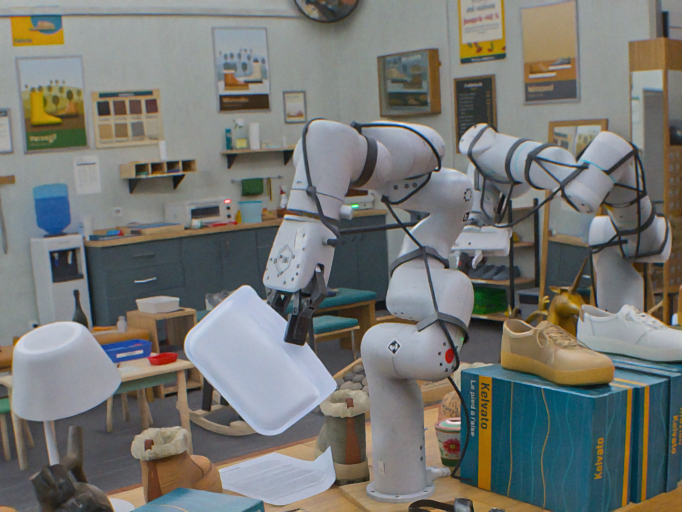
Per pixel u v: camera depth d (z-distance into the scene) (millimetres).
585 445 1631
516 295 7714
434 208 1709
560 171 2196
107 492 4429
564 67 6768
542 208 7287
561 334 1731
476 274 7624
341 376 5845
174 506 1533
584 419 1621
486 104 7425
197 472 1808
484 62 7345
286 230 1347
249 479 1976
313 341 5662
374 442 1772
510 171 2336
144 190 7794
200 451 4972
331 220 1359
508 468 1783
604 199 2172
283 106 8425
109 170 7564
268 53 8213
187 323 6203
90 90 7304
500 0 7054
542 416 1694
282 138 8407
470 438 1844
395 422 1734
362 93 8517
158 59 7597
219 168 8178
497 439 1790
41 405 1617
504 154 2337
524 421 1729
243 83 8120
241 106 8160
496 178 2490
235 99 8108
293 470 2017
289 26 8278
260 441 5087
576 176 2151
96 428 5519
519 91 7159
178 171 7625
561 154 2219
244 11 7929
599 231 2516
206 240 7609
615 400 1641
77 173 7400
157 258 7378
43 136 7148
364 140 1346
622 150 2134
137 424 5551
